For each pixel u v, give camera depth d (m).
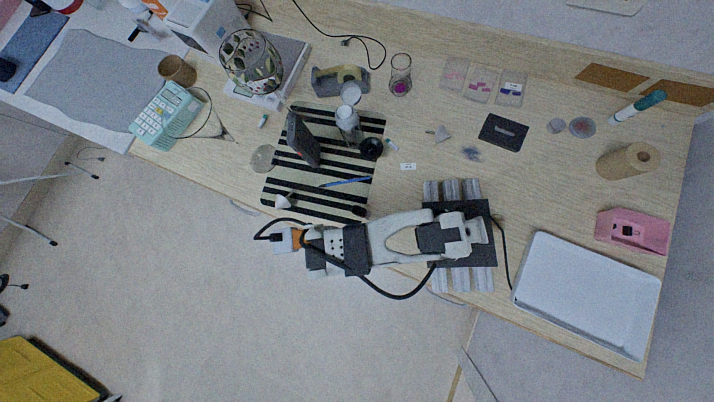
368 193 0.543
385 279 1.355
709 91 0.442
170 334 1.431
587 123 0.516
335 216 0.541
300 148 0.455
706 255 0.427
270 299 1.406
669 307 0.451
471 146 0.543
